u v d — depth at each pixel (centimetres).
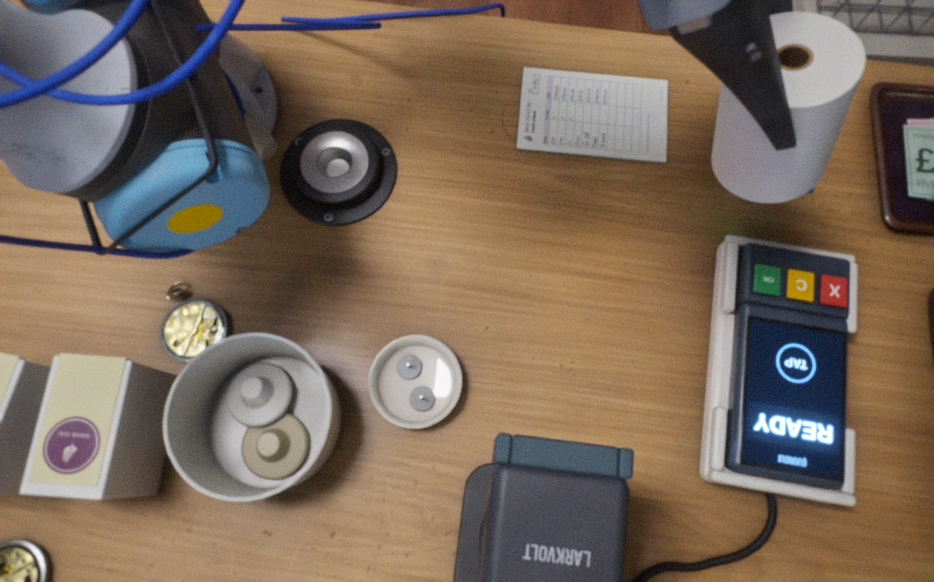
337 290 51.0
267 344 45.7
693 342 50.4
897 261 52.6
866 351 50.5
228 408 46.9
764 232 53.1
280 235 52.2
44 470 39.8
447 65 56.8
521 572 28.8
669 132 55.4
